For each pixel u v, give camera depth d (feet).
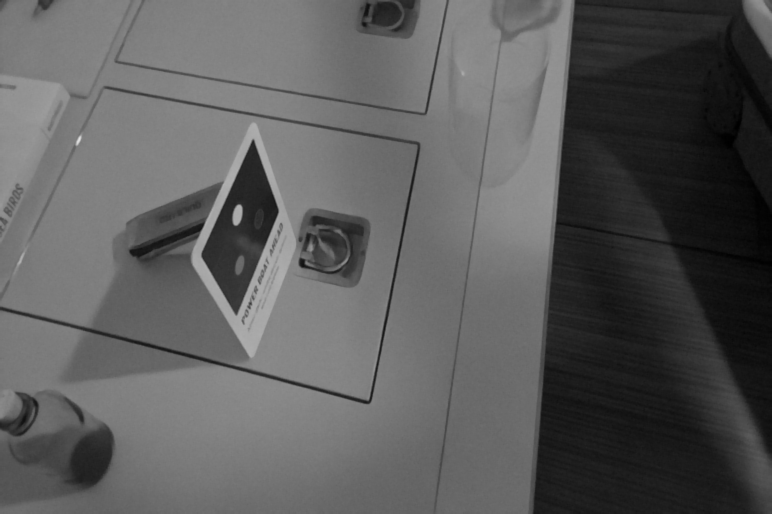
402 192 1.672
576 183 3.138
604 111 3.307
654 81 3.354
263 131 1.812
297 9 2.011
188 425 1.458
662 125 3.231
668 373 2.691
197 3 2.068
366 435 1.404
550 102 1.747
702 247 2.922
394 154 1.729
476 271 1.548
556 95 1.755
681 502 2.476
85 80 1.958
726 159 3.107
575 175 3.158
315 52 1.924
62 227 1.736
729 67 2.868
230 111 1.872
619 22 3.555
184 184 1.758
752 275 2.841
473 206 1.631
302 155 1.760
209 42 1.987
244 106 1.860
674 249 2.931
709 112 3.149
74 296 1.639
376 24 1.955
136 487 1.410
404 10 1.968
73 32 2.054
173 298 1.606
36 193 1.795
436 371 1.451
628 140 3.214
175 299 1.604
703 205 3.013
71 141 1.866
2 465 1.466
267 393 1.471
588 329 2.808
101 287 1.642
